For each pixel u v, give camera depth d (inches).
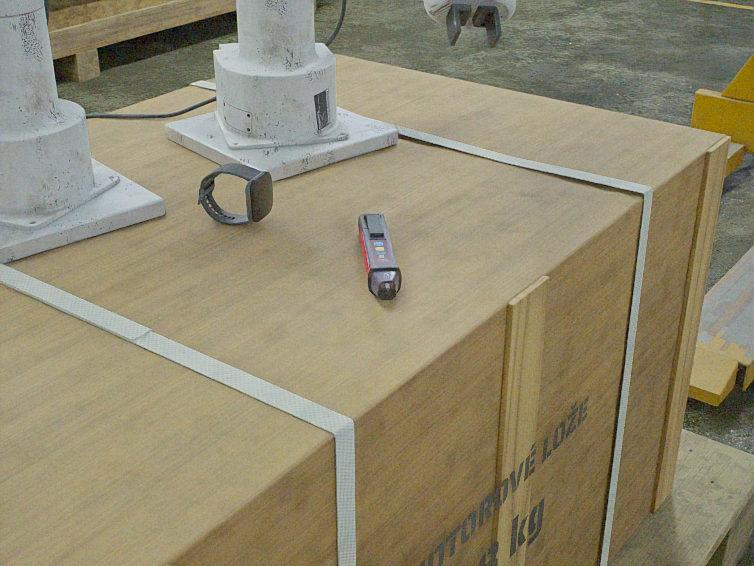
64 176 36.50
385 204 39.30
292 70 42.18
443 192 40.33
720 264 91.25
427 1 31.85
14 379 28.63
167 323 31.36
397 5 178.40
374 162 43.15
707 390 69.61
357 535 28.86
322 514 27.00
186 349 29.91
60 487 24.53
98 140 45.48
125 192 38.59
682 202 43.74
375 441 28.19
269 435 26.35
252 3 41.26
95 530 23.20
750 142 107.88
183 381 28.55
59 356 29.69
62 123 36.48
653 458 51.28
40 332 30.88
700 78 140.59
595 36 160.12
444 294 32.98
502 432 34.70
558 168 42.15
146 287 33.40
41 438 26.23
